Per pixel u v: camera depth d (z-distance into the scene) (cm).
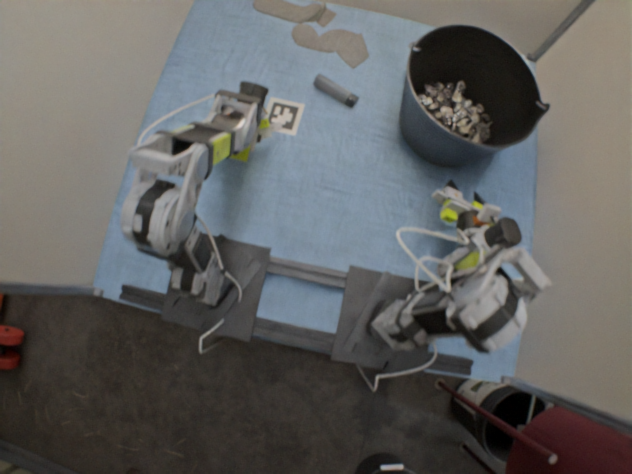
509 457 84.3
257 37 92.3
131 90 78.6
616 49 58.1
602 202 60.2
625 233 52.6
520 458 79.7
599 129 63.0
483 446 109.4
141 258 82.1
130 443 138.4
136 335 146.4
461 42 73.5
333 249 83.3
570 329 63.0
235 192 85.0
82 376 142.6
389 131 88.3
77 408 140.0
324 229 84.0
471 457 140.2
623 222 53.5
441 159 80.1
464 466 139.5
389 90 90.2
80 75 59.1
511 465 82.1
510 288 38.6
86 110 64.3
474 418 114.9
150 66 83.6
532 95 69.3
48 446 136.1
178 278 58.6
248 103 62.3
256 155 86.6
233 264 76.7
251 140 59.8
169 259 43.2
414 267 82.9
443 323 49.7
